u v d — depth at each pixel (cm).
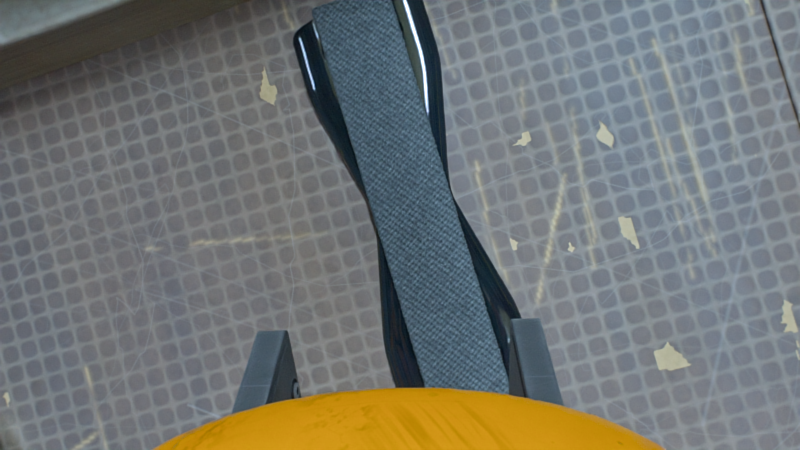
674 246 14.8
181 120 16.0
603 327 15.0
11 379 16.3
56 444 16.2
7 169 16.4
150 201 16.1
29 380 16.3
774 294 14.6
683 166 14.8
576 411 6.3
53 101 16.3
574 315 15.0
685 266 14.8
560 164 15.1
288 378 9.1
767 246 14.6
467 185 15.3
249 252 15.8
